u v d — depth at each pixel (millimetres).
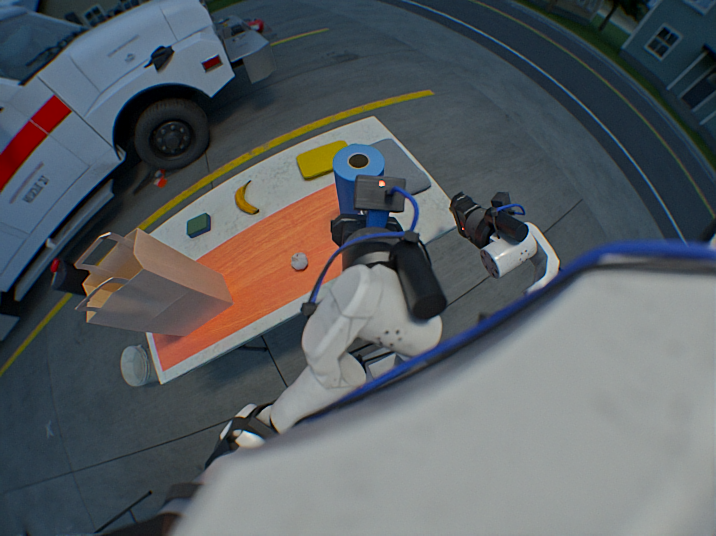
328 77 2113
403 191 245
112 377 1186
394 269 267
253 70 1280
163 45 901
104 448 975
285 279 667
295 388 253
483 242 429
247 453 56
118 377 1192
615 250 64
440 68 2221
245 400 1210
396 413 53
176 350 599
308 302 253
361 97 1967
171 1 686
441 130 1819
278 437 88
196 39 903
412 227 248
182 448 1073
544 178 1691
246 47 1191
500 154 1753
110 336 1289
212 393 1213
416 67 2204
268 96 2033
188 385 1219
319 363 209
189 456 1058
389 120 1849
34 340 1204
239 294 654
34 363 1119
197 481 130
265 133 1832
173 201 1648
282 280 666
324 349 205
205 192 1655
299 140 1783
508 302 1371
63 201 1016
